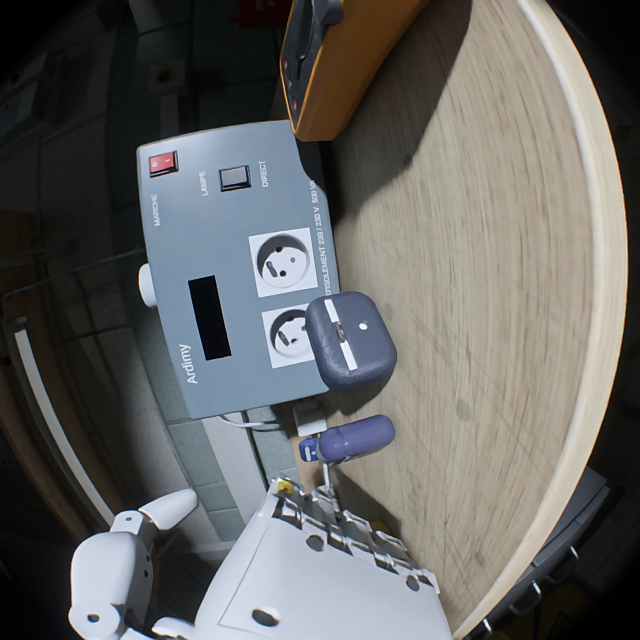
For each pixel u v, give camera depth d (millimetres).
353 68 98
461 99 74
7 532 501
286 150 189
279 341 234
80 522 406
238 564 56
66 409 517
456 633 115
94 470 553
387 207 150
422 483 166
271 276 222
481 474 107
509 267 80
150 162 164
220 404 218
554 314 66
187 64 454
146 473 646
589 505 255
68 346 533
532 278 72
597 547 488
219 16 424
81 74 371
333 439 182
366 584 62
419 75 87
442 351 128
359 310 183
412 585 68
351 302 187
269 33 472
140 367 591
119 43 375
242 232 195
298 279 227
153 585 544
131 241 530
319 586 54
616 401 543
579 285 55
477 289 98
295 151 190
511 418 88
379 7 58
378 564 82
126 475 633
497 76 55
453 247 106
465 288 105
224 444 619
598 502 249
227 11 423
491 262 88
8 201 401
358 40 78
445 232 109
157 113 473
